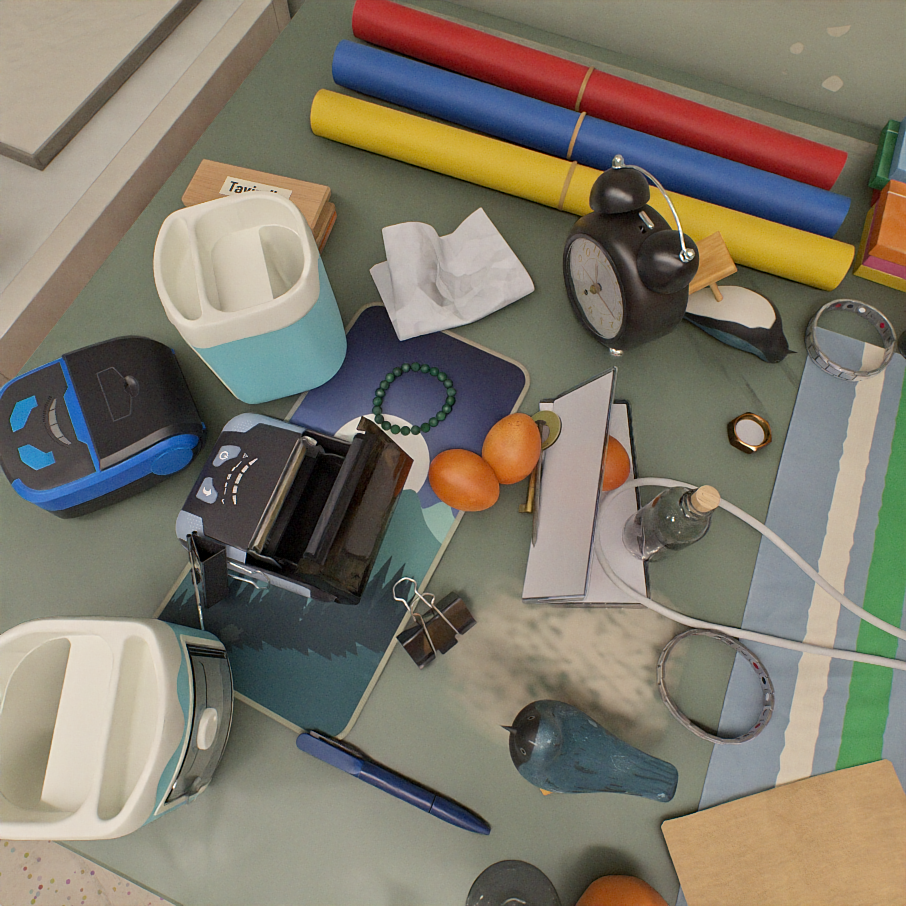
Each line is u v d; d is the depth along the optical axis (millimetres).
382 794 424
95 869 1203
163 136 692
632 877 386
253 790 423
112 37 741
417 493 499
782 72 670
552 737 328
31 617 462
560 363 549
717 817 416
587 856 413
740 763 435
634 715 446
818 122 663
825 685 455
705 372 549
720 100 672
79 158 677
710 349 558
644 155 592
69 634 348
